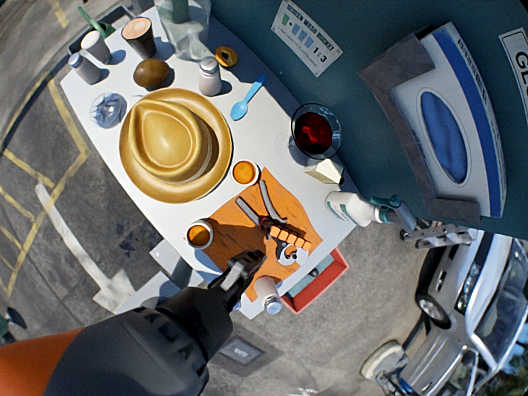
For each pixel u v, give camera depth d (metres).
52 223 1.153
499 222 0.131
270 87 0.446
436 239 1.482
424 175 0.186
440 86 0.105
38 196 1.100
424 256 1.847
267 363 1.596
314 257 0.506
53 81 1.008
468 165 0.121
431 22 0.089
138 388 0.068
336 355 1.751
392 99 0.163
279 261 0.468
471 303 0.952
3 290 0.999
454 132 0.122
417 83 0.127
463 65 0.069
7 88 0.830
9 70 0.784
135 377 0.073
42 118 1.037
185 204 0.441
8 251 1.029
